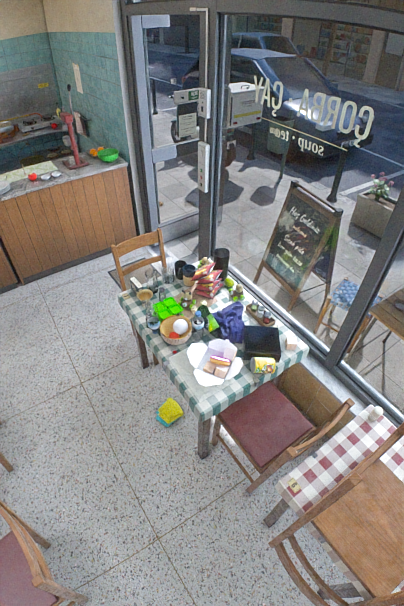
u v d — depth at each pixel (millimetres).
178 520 1778
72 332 2777
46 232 2995
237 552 1656
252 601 1484
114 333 2766
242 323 1827
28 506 1809
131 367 2522
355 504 1126
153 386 2403
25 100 4054
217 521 1772
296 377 2166
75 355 2606
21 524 1332
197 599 1497
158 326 1735
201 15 1583
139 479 1942
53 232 3034
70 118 2637
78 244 3260
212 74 1722
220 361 1549
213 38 1592
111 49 2458
